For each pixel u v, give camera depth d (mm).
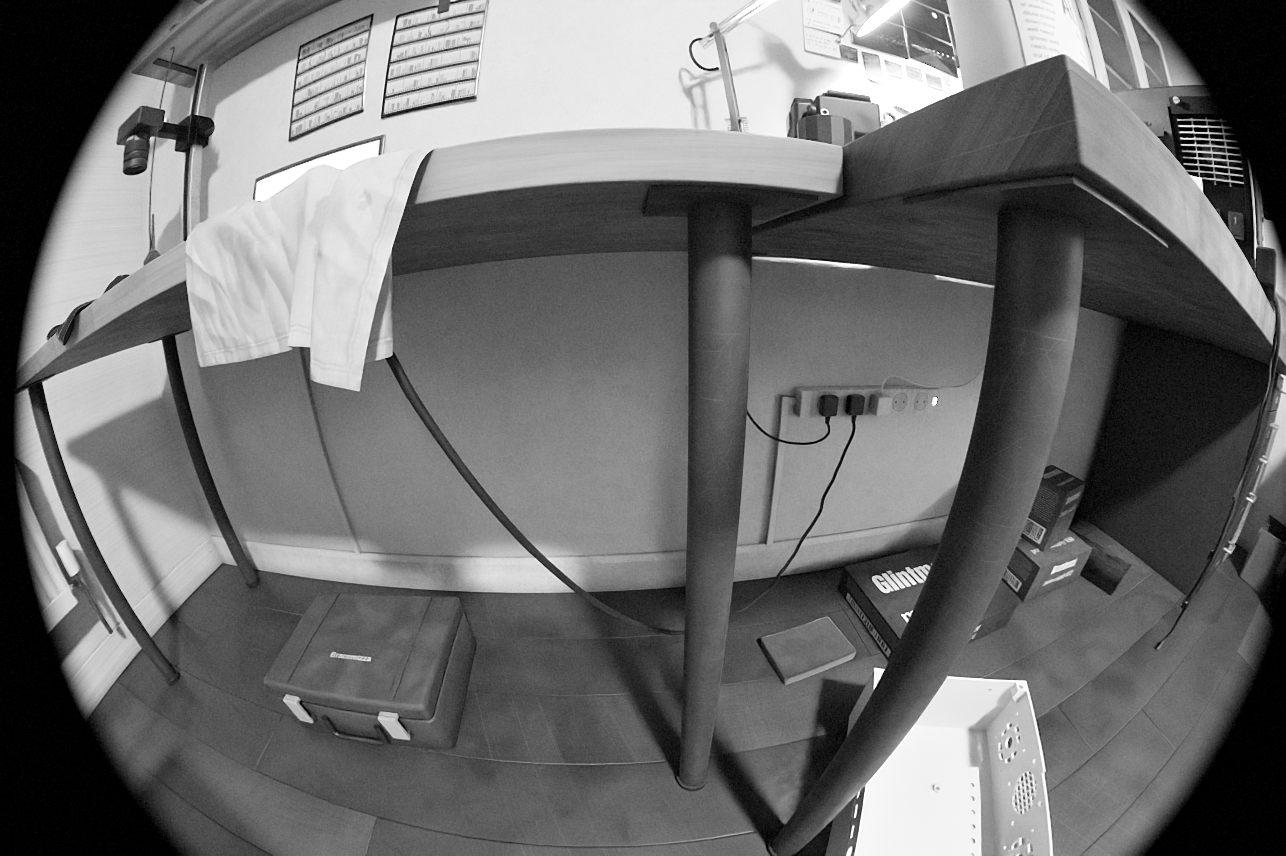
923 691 183
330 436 727
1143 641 460
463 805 407
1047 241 101
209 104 385
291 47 398
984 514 146
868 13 353
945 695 469
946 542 170
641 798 452
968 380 815
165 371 598
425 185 165
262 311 169
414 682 485
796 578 924
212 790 240
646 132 168
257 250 154
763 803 433
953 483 917
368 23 424
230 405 666
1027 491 133
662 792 462
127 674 314
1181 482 572
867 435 837
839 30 519
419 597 664
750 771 488
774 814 413
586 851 366
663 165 175
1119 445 825
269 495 759
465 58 499
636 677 677
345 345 157
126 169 221
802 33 527
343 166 476
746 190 188
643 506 847
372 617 596
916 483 900
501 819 398
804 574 935
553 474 804
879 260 528
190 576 655
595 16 497
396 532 822
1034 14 68
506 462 786
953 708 469
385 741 450
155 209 439
